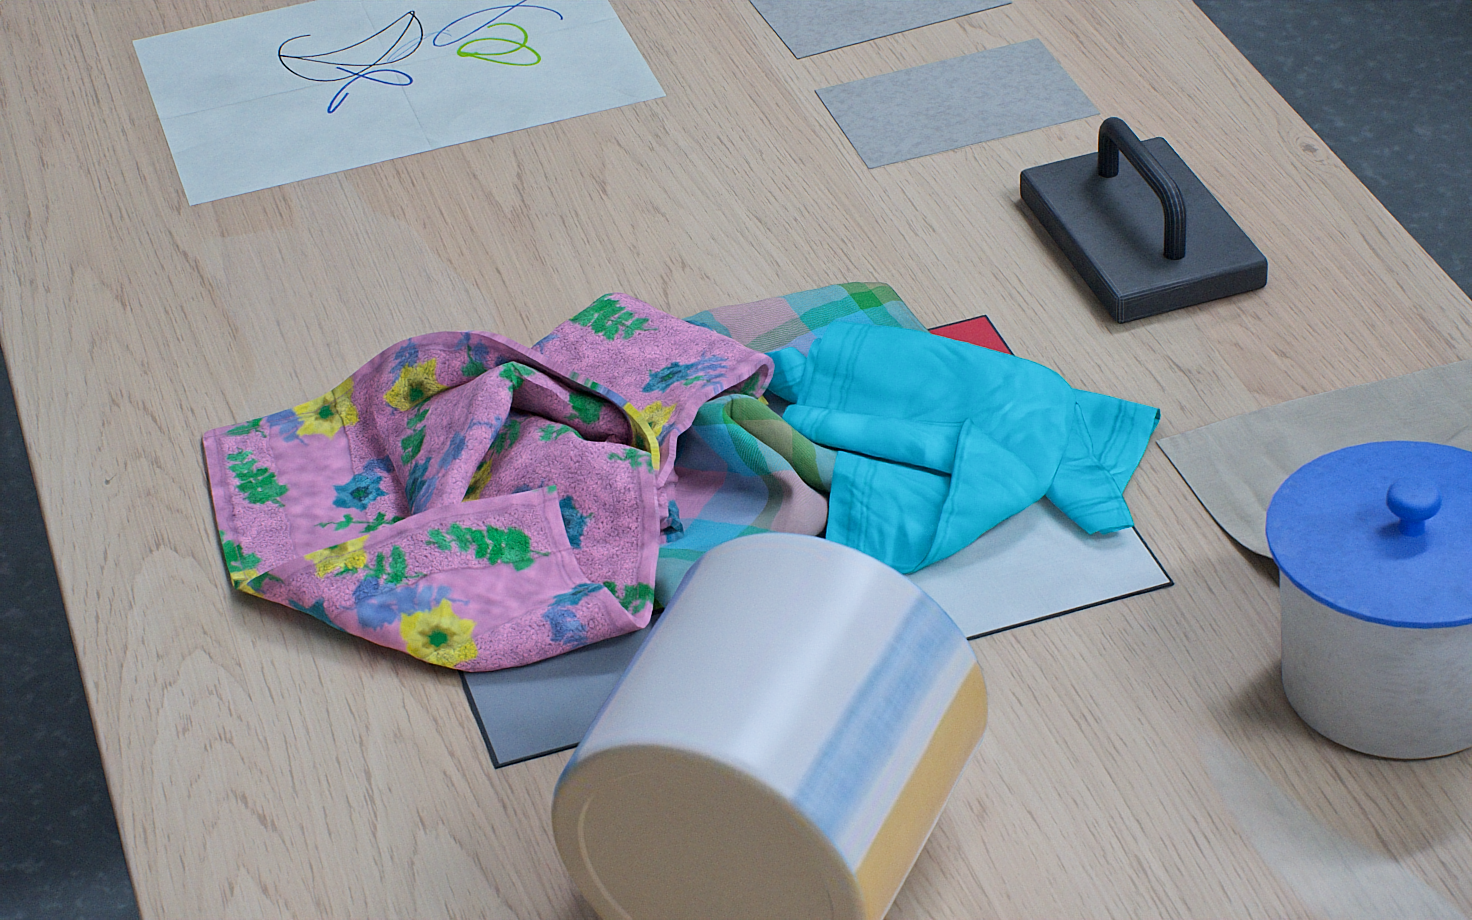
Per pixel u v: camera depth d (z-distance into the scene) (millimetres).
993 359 1600
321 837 1413
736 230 1777
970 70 1893
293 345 1720
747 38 1945
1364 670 1367
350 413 1649
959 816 1392
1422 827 1365
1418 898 1332
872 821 1248
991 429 1574
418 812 1421
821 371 1611
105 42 2003
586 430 1574
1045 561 1524
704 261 1754
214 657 1517
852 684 1268
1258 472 1566
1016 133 1833
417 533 1513
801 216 1783
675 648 1287
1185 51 1893
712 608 1300
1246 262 1679
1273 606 1487
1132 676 1456
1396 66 3549
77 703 2857
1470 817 1368
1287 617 1398
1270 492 1553
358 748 1458
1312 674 1394
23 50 2003
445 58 1954
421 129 1889
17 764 2798
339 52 1970
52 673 2893
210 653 1520
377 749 1456
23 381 1713
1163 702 1441
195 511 1610
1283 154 1795
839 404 1607
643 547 1520
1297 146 1801
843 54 1921
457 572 1504
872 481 1546
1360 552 1370
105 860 2693
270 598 1532
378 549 1515
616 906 1314
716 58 1929
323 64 1959
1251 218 1746
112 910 2644
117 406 1688
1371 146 3423
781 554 1315
